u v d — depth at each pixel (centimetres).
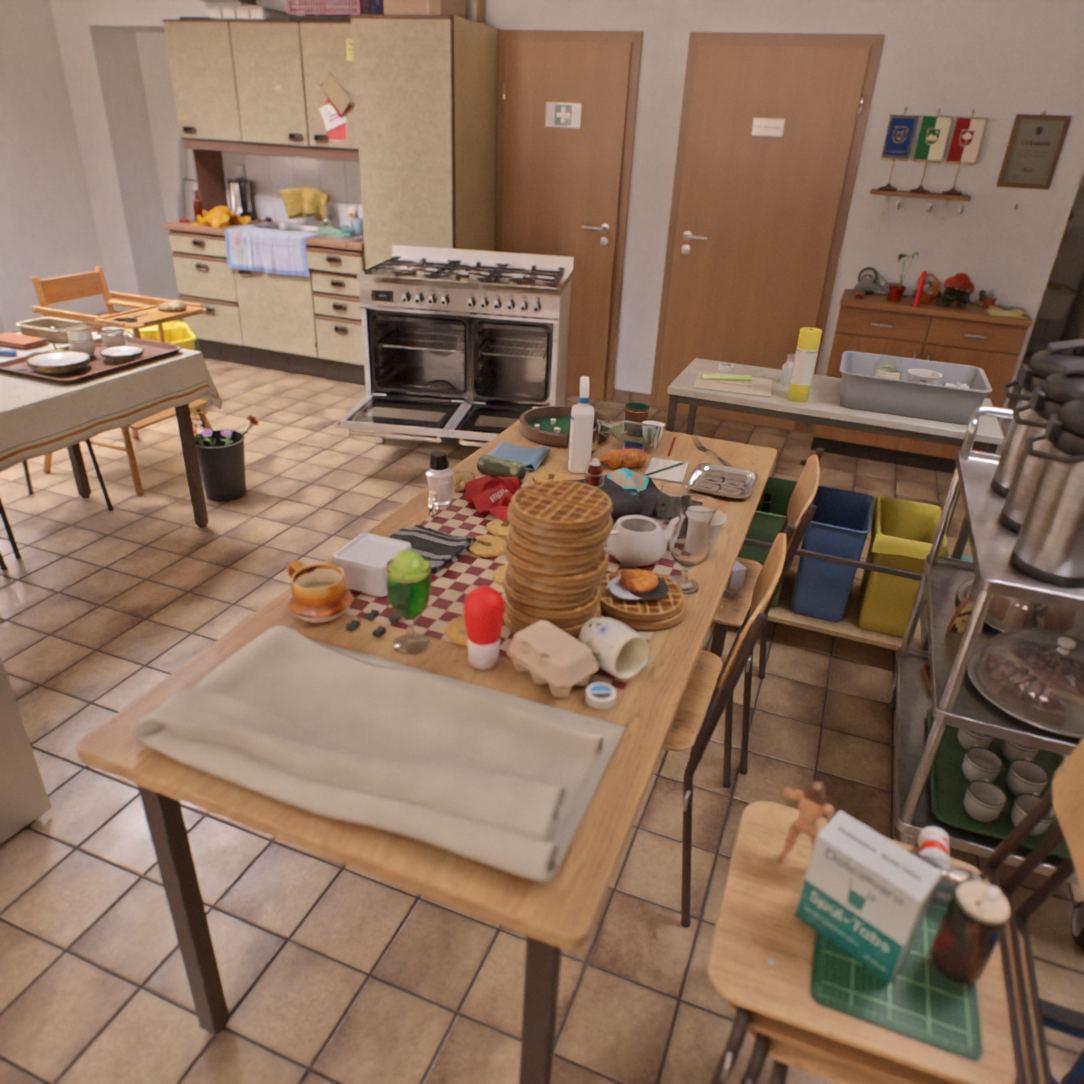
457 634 145.5
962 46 381.7
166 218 639.9
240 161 548.3
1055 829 126.7
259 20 466.5
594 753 116.8
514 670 138.8
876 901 109.7
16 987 160.6
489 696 131.2
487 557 174.0
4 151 544.0
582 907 97.3
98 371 273.4
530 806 104.0
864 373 261.4
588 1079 150.0
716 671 190.9
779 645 280.6
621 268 483.1
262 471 395.1
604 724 126.8
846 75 400.4
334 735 121.1
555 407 256.9
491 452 227.4
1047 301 604.8
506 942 174.3
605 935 176.9
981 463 211.4
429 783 106.0
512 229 495.9
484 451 230.1
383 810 104.7
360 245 476.1
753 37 409.6
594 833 107.6
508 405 411.6
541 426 248.8
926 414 234.9
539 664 132.1
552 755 118.5
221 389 507.2
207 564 312.4
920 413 235.3
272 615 150.5
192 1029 154.8
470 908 98.2
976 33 377.8
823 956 115.8
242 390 507.3
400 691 129.6
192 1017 156.9
